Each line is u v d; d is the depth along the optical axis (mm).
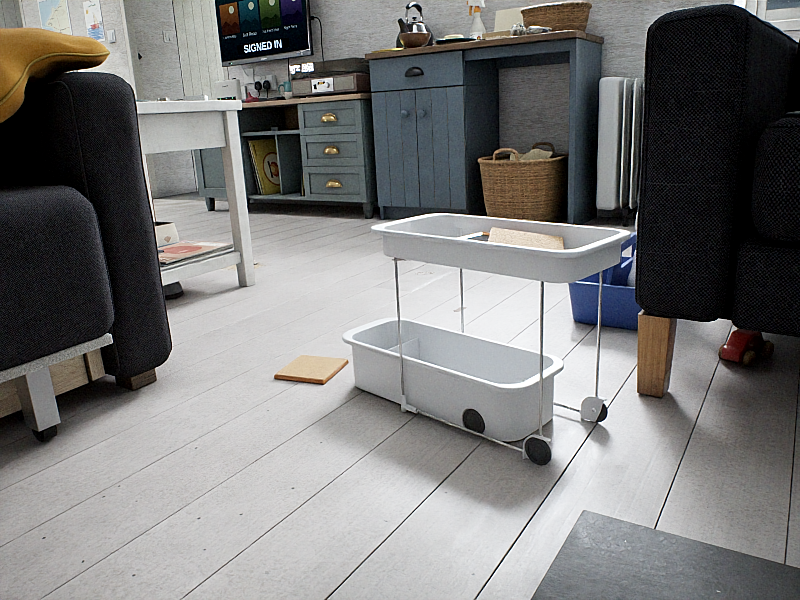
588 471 909
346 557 757
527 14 2705
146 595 708
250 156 3613
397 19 3300
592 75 2709
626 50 2747
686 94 946
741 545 736
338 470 949
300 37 3521
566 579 646
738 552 667
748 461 908
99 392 1276
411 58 2881
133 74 4537
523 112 3069
